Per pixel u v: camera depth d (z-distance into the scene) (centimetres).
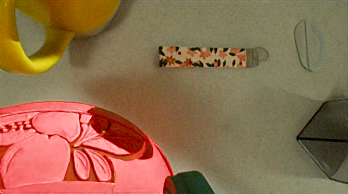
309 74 28.7
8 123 6.5
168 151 22.5
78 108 8.2
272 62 27.6
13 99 19.9
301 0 30.6
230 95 25.4
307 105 27.8
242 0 28.1
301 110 27.4
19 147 5.6
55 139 6.1
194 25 25.8
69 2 14.7
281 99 27.0
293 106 27.2
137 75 23.1
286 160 25.7
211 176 23.2
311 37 29.4
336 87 29.5
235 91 25.6
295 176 25.7
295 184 25.5
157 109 23.0
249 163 24.5
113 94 22.2
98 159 6.3
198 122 23.9
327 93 28.9
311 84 28.5
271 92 26.8
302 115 27.3
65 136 6.4
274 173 25.1
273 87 27.0
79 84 21.5
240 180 23.9
